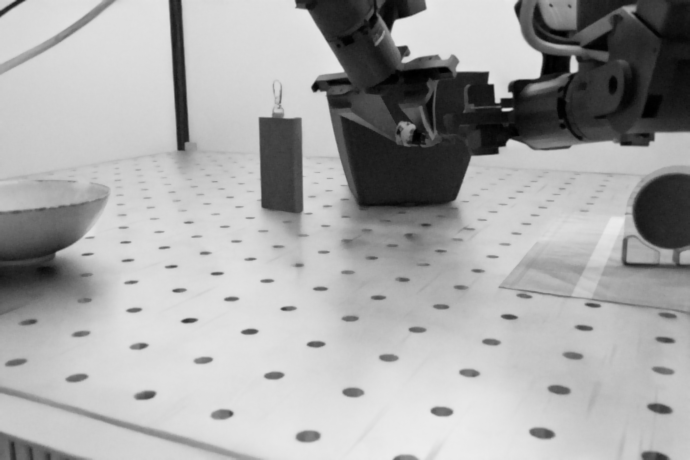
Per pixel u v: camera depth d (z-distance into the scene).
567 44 0.466
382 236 0.720
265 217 0.816
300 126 0.822
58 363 0.413
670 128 0.429
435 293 0.538
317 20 0.639
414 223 0.780
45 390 0.379
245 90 1.404
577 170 1.153
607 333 0.455
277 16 1.338
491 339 0.448
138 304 0.516
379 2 0.643
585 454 0.313
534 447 0.319
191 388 0.380
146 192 0.985
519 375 0.394
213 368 0.405
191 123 1.480
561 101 0.532
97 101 1.272
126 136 1.347
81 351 0.431
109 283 0.567
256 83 1.389
